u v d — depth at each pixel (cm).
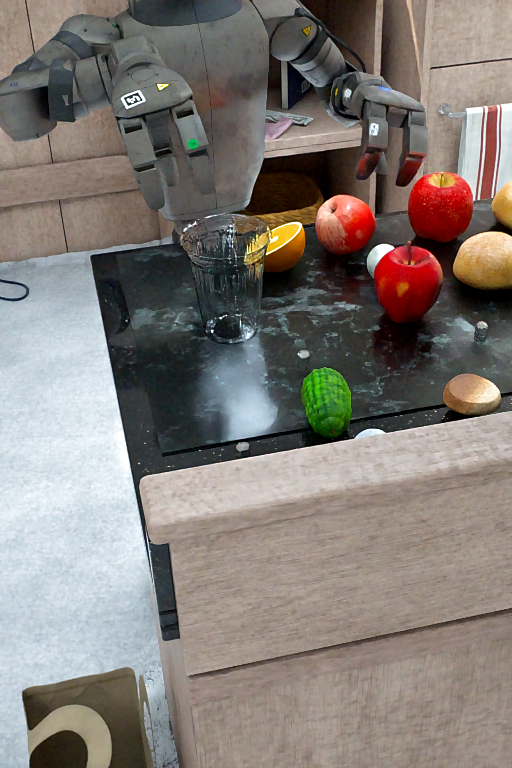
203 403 102.8
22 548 211.5
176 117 105.8
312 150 259.6
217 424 100.0
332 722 92.3
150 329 114.0
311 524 76.4
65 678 184.8
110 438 239.4
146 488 74.6
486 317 113.4
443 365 106.5
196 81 134.4
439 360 107.2
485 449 76.6
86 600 199.5
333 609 82.9
